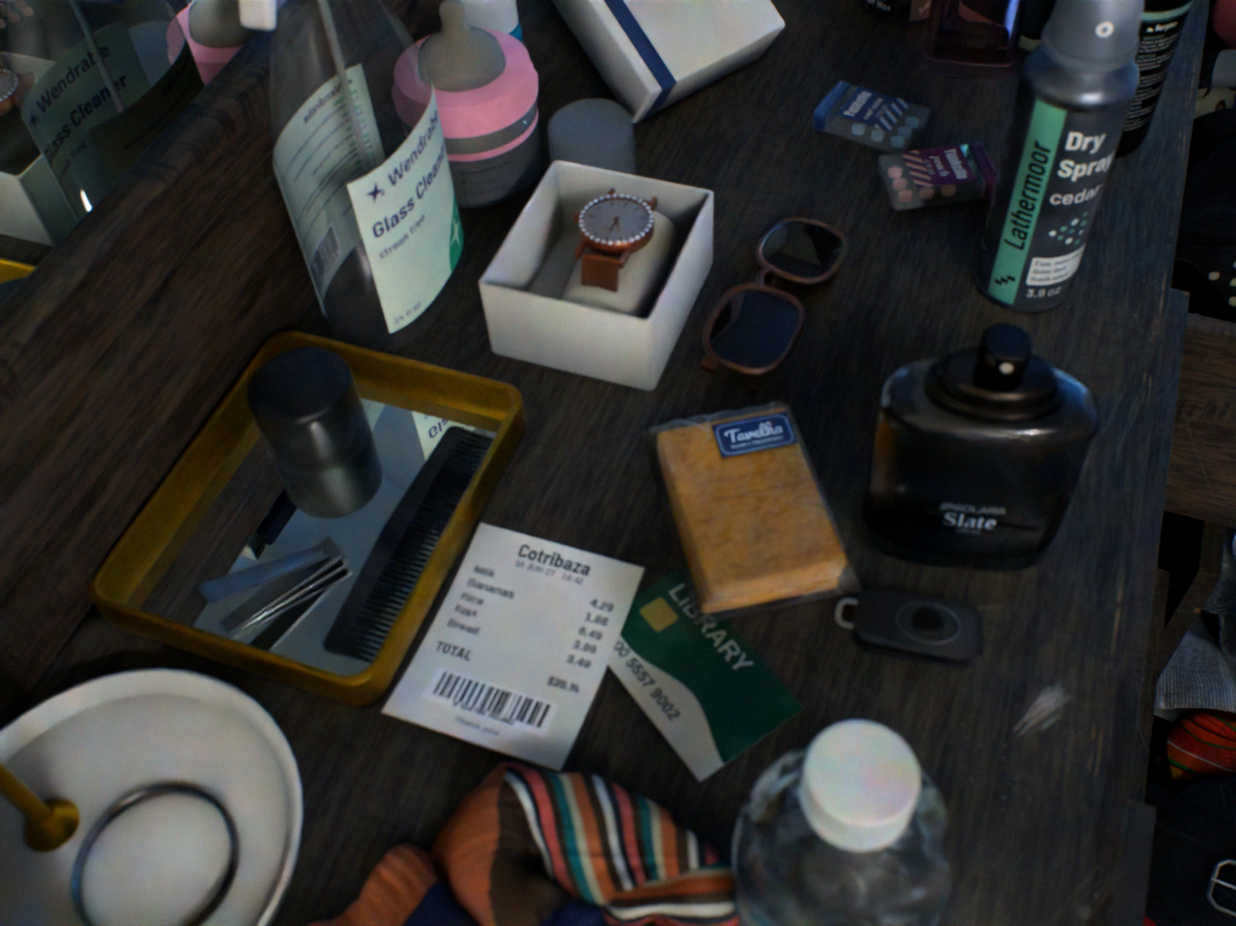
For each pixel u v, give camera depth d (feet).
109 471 1.793
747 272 2.179
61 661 1.753
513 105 2.155
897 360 2.031
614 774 1.606
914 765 1.113
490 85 2.144
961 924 1.466
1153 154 2.323
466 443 1.938
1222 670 4.166
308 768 1.632
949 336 2.059
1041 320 2.071
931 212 2.253
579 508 1.876
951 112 2.433
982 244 2.071
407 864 1.465
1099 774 1.573
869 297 2.125
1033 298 2.050
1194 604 3.044
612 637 1.728
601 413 1.992
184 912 1.495
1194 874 3.697
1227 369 2.531
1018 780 1.574
